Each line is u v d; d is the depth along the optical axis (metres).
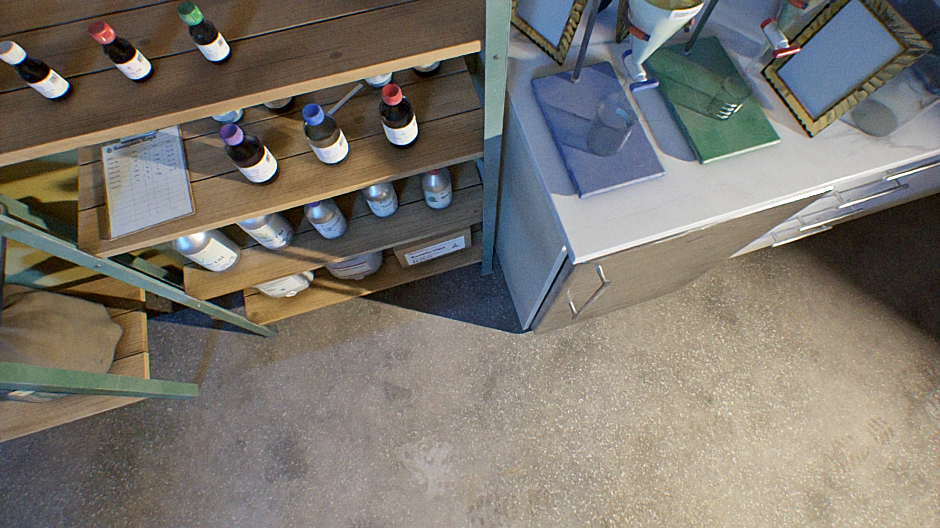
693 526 1.435
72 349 1.259
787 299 1.698
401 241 1.233
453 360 1.610
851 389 1.586
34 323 1.194
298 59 0.646
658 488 1.472
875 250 1.771
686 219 0.826
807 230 1.564
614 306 1.509
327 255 1.216
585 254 0.800
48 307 1.239
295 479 1.471
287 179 0.914
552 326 1.492
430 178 1.139
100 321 1.370
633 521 1.438
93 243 0.863
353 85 0.997
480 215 1.261
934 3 0.997
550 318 1.323
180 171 0.914
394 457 1.498
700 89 0.908
